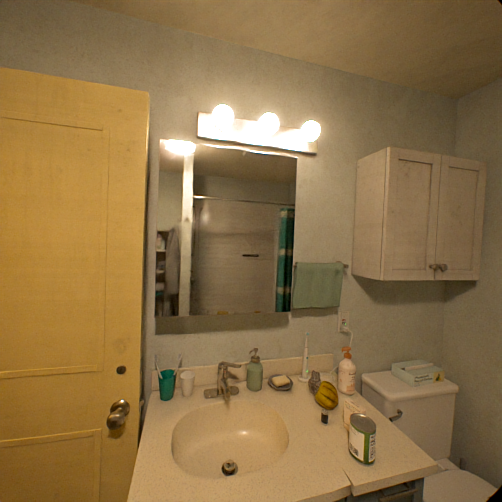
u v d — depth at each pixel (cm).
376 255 109.7
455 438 136.3
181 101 101.8
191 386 98.5
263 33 101.1
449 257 116.3
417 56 110.4
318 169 119.3
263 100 111.0
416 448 77.8
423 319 139.9
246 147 109.7
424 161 109.4
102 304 77.0
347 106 122.3
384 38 101.5
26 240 72.2
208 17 94.9
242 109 108.6
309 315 120.7
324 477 66.9
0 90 69.7
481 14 88.4
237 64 107.3
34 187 72.2
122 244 78.1
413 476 70.2
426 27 95.8
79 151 74.5
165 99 100.2
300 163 116.7
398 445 78.7
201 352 107.6
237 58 107.3
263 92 110.8
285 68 113.2
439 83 127.9
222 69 105.7
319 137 118.9
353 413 77.6
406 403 112.1
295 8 89.9
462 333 134.4
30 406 73.9
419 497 75.2
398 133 131.0
